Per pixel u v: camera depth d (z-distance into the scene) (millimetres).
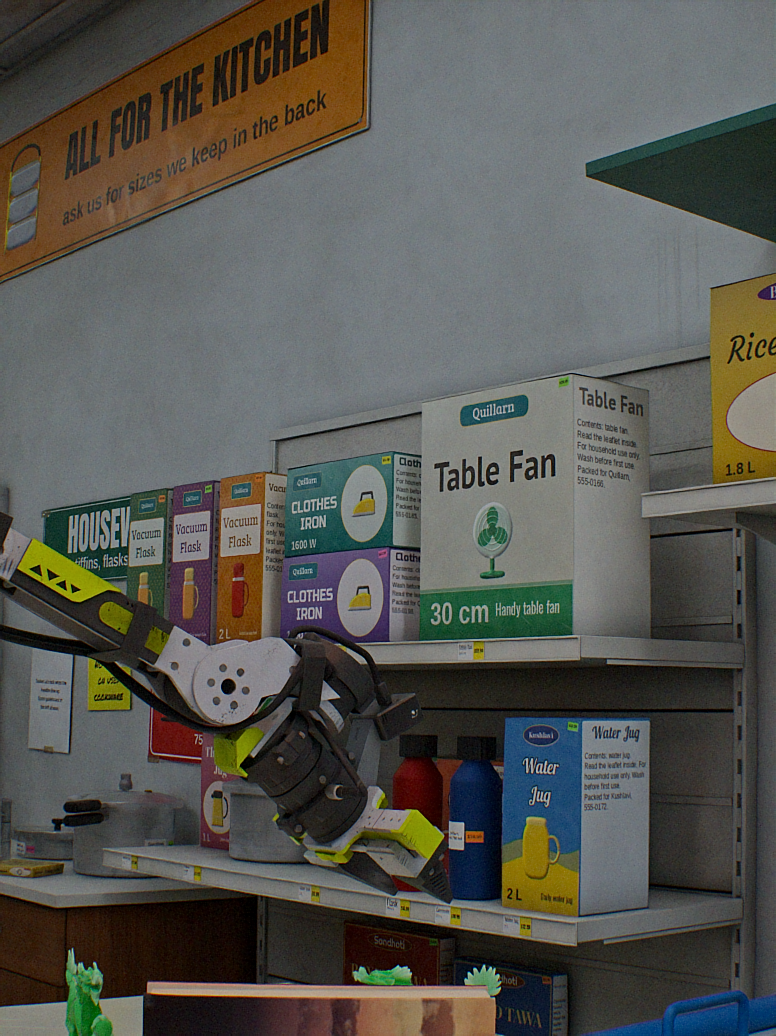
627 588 2265
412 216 3112
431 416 2458
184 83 3825
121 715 3729
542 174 2844
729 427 2063
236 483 2804
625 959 2459
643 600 2286
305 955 3071
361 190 3247
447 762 2558
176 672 1137
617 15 2741
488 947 2690
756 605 2378
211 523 2853
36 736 4029
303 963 3073
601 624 2222
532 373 2809
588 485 2234
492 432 2349
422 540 2442
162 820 3319
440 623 2389
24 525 4211
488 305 2916
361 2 3309
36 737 4028
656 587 2508
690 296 2549
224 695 1147
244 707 1153
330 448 3192
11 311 4419
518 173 2893
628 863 2171
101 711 3802
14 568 1091
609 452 2270
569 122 2805
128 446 3838
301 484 2679
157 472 3723
